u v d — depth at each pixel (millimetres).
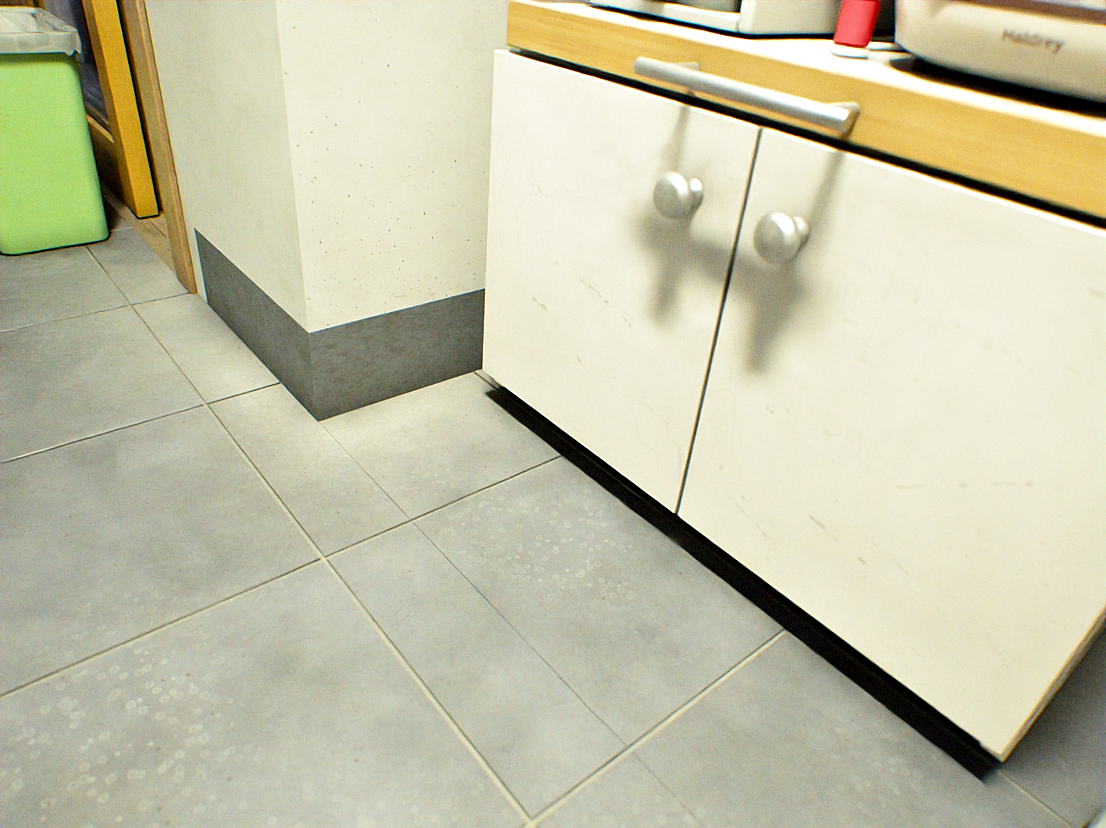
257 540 690
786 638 646
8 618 595
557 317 749
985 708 513
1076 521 431
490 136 817
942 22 448
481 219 863
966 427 465
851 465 539
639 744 554
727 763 544
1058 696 616
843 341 513
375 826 486
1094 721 598
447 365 936
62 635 586
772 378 570
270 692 561
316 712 551
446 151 791
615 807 510
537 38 650
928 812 524
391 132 741
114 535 680
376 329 842
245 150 774
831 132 474
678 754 547
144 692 552
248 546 683
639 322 662
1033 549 455
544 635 628
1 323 975
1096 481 416
